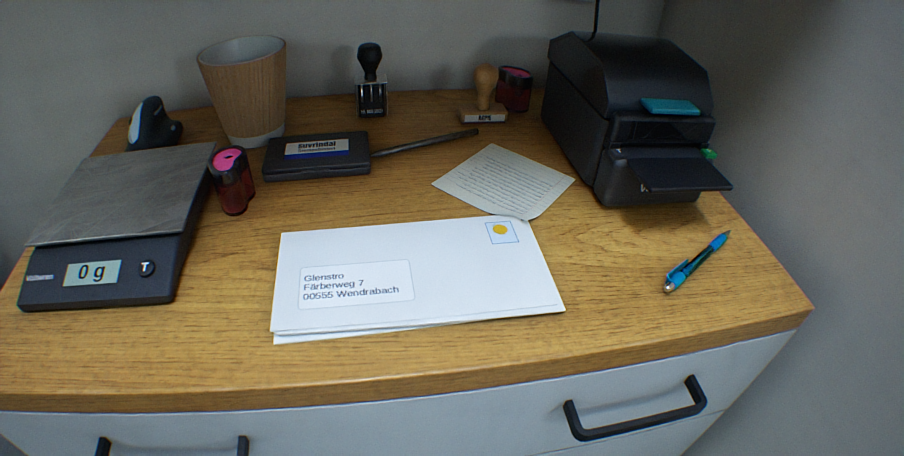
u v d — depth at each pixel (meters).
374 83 0.551
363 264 0.384
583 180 0.487
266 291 0.367
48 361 0.300
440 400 0.345
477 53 0.633
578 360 0.337
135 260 0.356
